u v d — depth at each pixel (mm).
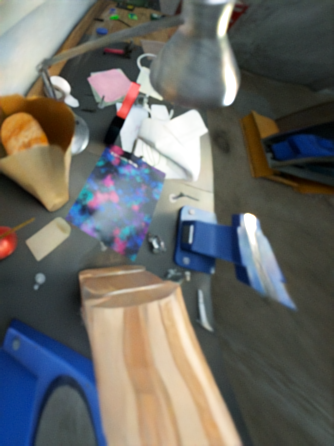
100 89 628
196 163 454
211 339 266
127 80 636
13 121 222
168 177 460
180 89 183
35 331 273
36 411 212
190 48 158
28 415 192
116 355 145
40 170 214
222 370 252
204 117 573
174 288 195
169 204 422
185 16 145
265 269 235
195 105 182
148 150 508
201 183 446
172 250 361
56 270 352
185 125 536
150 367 140
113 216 413
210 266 319
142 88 648
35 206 432
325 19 1477
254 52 1869
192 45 156
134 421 128
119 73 660
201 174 460
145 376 137
